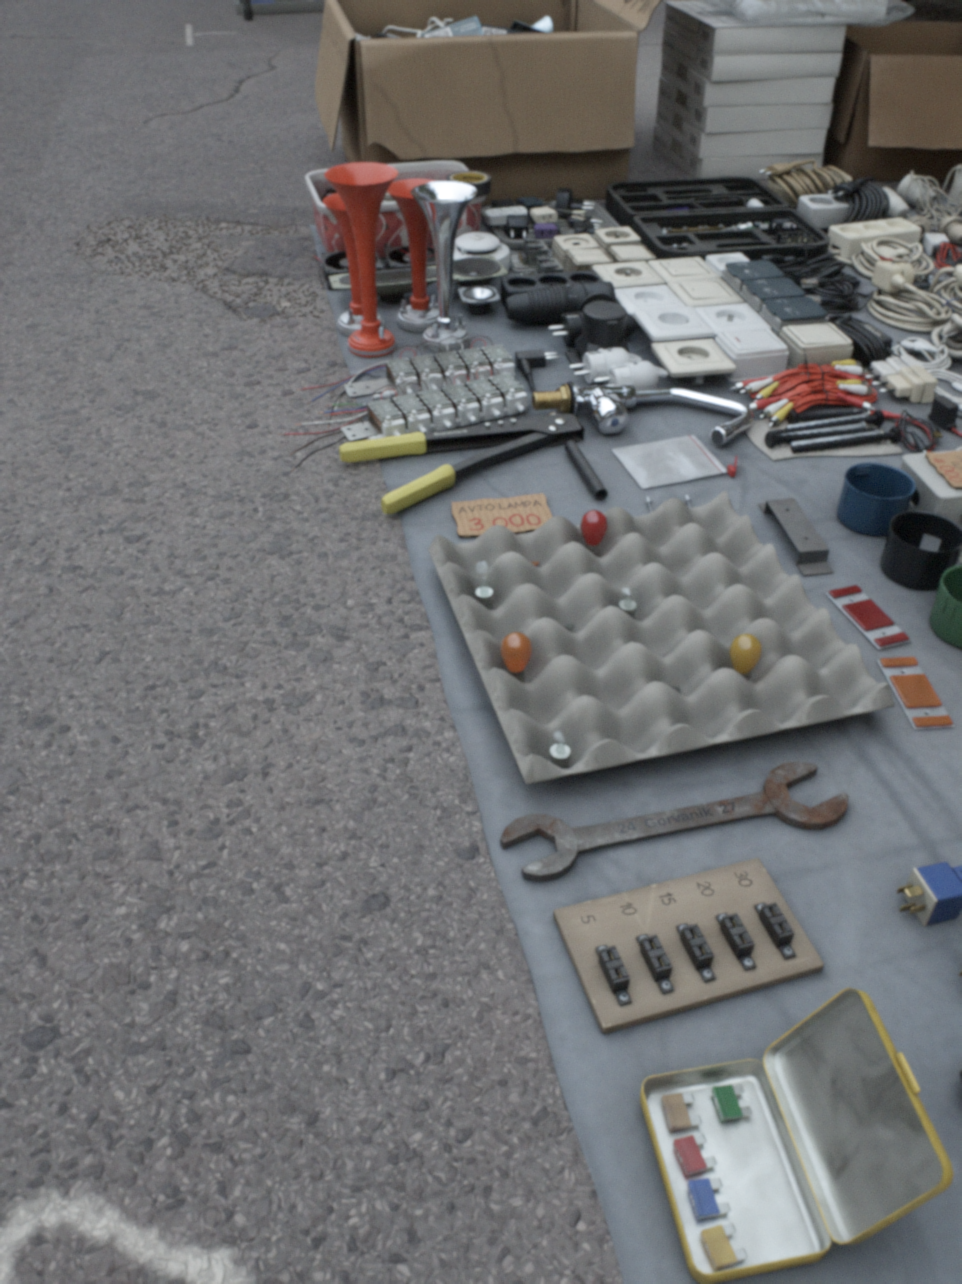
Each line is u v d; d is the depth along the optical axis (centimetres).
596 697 86.7
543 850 76.0
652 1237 56.1
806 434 119.1
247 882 73.8
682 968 67.7
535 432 121.0
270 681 89.6
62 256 163.3
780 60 182.1
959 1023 65.7
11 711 86.5
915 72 182.3
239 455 117.7
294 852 75.9
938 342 137.0
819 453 118.2
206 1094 62.1
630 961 68.0
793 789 80.4
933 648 93.2
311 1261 55.2
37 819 77.9
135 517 108.2
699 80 184.9
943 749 83.8
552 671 85.0
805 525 104.7
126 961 68.9
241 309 148.7
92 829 77.3
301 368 133.7
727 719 83.6
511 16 198.7
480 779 81.0
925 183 196.0
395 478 113.8
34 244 167.3
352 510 109.4
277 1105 61.7
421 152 170.4
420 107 167.1
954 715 86.8
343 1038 65.0
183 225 174.6
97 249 166.3
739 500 111.1
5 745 83.6
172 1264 55.0
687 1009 66.1
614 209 175.5
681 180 182.1
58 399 127.5
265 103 234.1
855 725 85.8
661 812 77.9
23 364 134.7
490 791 80.1
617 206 173.8
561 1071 63.2
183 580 100.2
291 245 166.9
